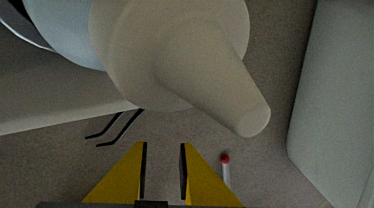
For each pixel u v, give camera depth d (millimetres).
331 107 355
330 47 344
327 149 369
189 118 370
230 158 419
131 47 85
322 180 384
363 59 315
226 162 406
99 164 355
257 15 343
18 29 141
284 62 382
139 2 82
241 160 427
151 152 372
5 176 324
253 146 423
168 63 83
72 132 328
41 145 323
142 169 193
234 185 443
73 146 335
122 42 84
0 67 147
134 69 88
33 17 112
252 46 357
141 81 90
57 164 338
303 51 384
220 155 410
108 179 181
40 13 110
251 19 342
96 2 92
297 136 405
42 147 324
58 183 348
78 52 115
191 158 204
